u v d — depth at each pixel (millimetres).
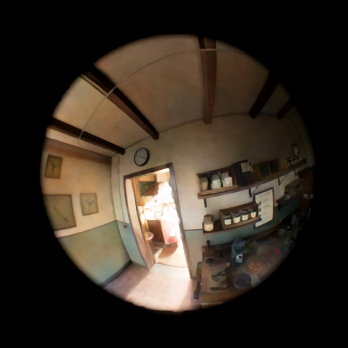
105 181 1149
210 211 743
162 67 256
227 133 785
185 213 815
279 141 524
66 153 421
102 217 887
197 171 839
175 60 209
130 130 858
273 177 403
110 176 1282
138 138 1073
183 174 879
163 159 978
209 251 563
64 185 381
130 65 169
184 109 720
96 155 1008
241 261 312
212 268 384
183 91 499
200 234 729
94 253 408
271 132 578
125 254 925
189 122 944
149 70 258
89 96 213
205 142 851
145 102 545
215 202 742
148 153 1029
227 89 437
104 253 566
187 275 685
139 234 1054
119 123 681
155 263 1019
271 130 576
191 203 812
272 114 543
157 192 2224
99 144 749
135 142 1152
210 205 753
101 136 737
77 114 261
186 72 315
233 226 494
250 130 694
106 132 718
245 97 469
